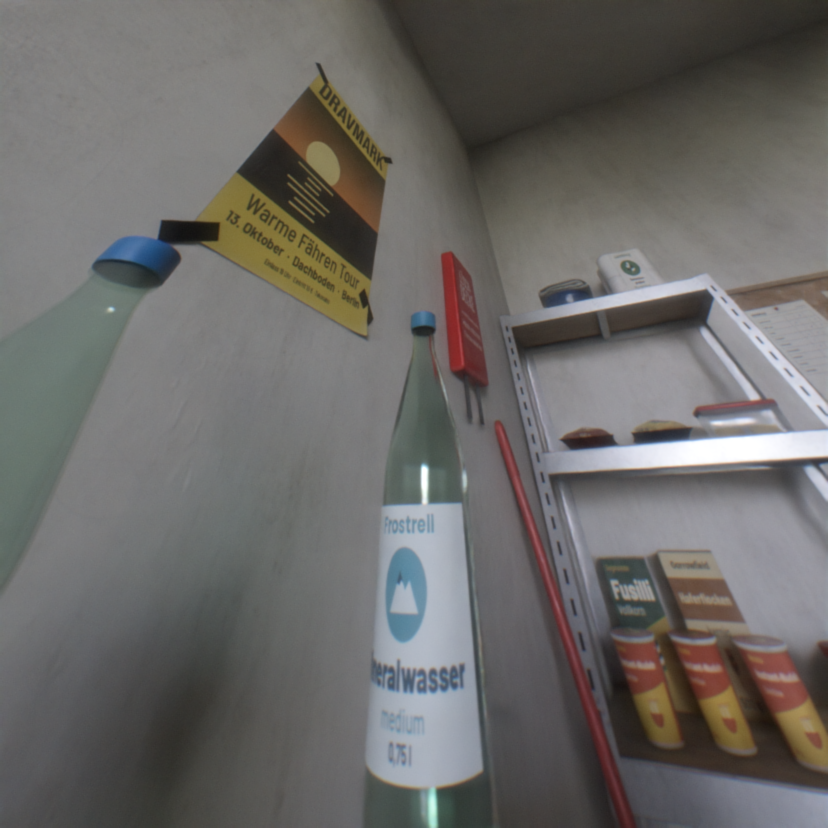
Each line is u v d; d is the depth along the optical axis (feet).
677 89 7.113
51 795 0.393
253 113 1.226
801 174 4.574
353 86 2.373
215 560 0.619
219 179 0.967
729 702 1.760
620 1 6.468
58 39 0.717
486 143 8.817
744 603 2.390
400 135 3.048
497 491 1.942
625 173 5.950
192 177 0.888
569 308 3.491
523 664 1.469
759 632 2.287
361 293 1.415
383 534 0.717
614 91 7.868
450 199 4.057
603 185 5.958
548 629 1.852
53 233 0.588
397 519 0.710
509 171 7.459
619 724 1.920
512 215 6.367
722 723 1.724
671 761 1.630
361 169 1.923
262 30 1.515
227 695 0.564
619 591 2.436
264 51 1.461
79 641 0.451
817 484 2.629
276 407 0.853
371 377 1.264
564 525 3.044
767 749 1.685
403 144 3.022
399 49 4.911
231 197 0.976
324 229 1.348
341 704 0.723
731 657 2.073
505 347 3.673
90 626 0.464
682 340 3.726
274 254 1.045
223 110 1.090
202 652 0.556
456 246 3.387
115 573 0.503
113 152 0.730
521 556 1.898
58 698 0.421
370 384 1.242
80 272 0.601
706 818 1.490
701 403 3.274
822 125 5.001
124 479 0.550
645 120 6.799
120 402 0.583
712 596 2.256
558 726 1.541
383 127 2.657
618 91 7.871
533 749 1.296
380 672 0.569
